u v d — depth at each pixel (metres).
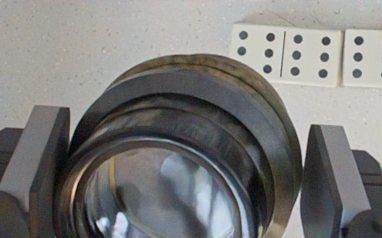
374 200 0.165
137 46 0.389
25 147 0.157
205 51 0.381
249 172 0.161
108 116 0.170
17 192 0.144
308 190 0.182
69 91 0.393
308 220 0.178
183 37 0.384
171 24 0.386
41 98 0.396
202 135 0.158
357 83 0.357
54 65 0.396
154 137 0.156
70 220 0.165
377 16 0.367
